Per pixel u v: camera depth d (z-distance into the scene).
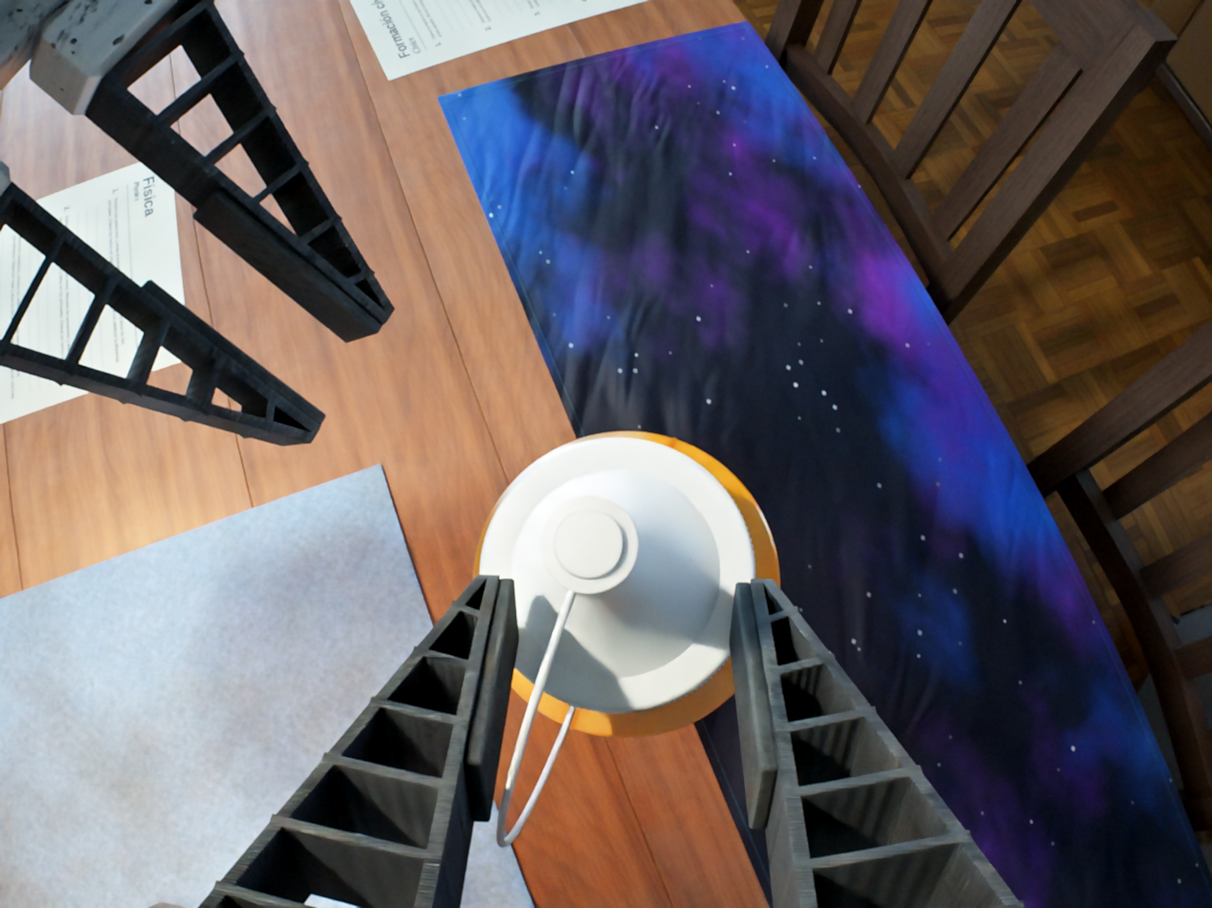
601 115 0.695
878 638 0.538
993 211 0.767
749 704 0.099
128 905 0.460
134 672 0.517
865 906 0.082
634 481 0.128
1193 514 1.370
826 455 0.585
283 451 0.581
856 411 0.598
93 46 0.100
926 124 0.841
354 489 0.568
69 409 0.590
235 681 0.518
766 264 0.642
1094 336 1.501
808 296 0.632
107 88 0.104
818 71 0.962
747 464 0.582
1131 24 0.550
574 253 0.642
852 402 0.600
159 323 0.110
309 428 0.123
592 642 0.121
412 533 0.561
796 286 0.635
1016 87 1.741
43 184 0.671
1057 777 0.503
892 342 0.619
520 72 0.714
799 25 0.953
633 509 0.122
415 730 0.097
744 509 0.146
